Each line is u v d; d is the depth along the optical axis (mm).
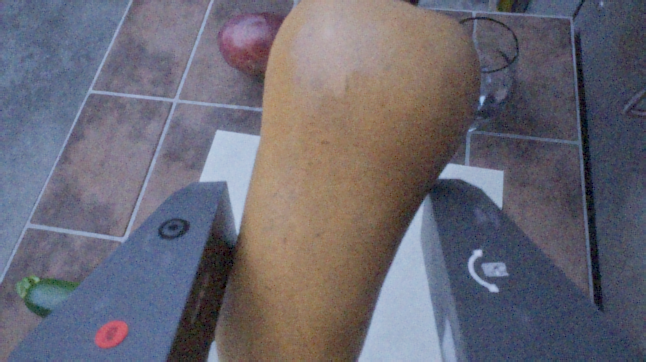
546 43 529
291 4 587
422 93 106
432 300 132
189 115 525
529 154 470
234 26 472
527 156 469
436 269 125
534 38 533
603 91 449
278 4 588
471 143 481
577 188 450
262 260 131
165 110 530
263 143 130
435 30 108
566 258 422
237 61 483
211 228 128
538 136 479
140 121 526
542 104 494
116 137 519
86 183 496
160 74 555
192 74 550
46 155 1450
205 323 122
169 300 109
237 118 518
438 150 116
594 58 480
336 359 138
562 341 95
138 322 104
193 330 113
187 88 541
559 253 425
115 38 586
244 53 472
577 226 434
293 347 133
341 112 108
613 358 92
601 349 94
